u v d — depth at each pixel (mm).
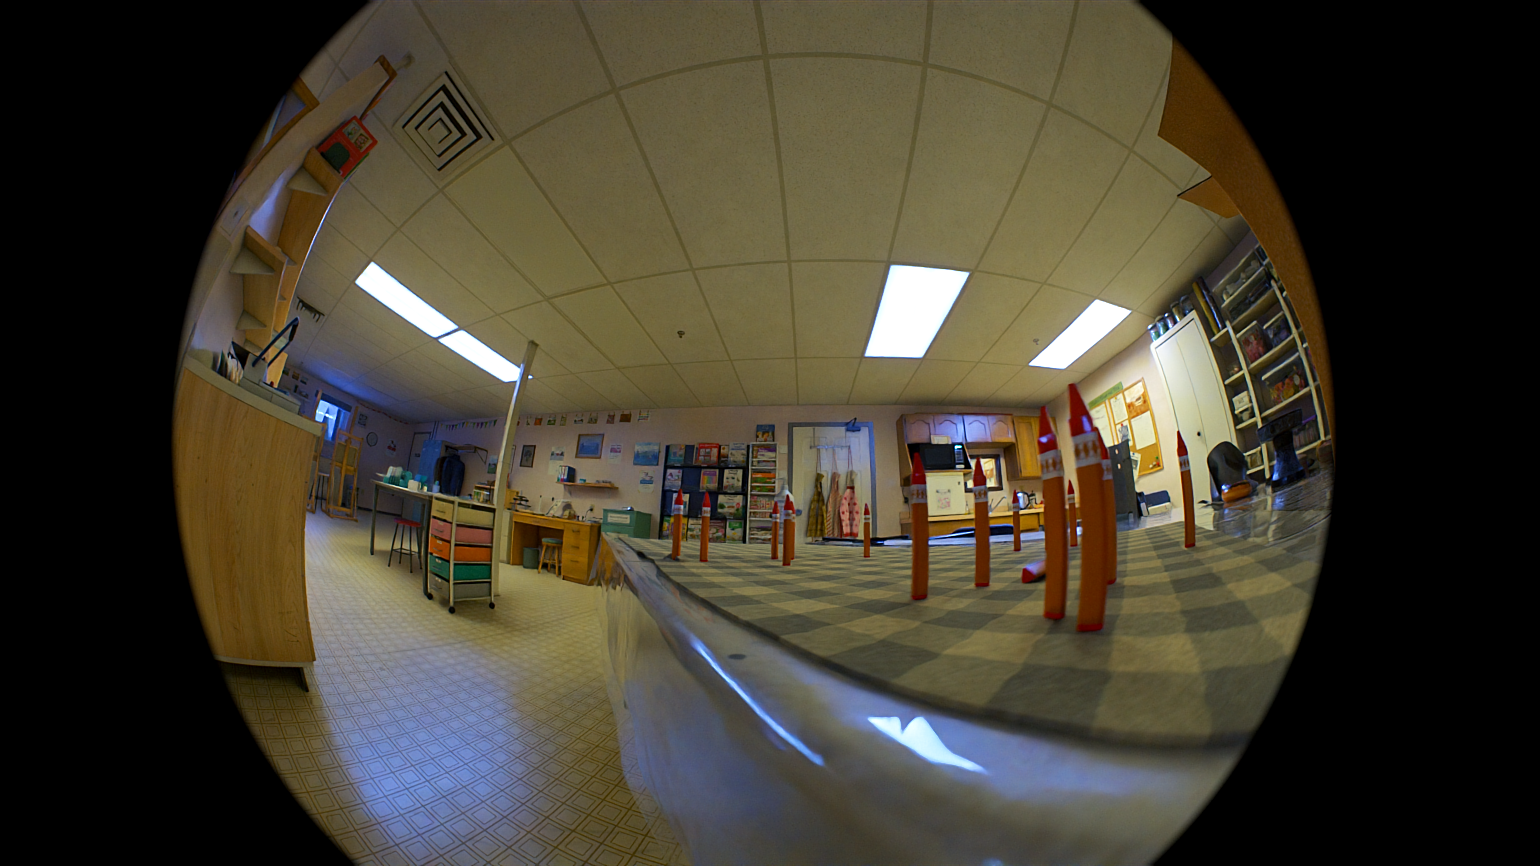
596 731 789
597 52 574
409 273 1441
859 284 1987
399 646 738
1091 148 573
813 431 3993
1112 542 115
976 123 773
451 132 655
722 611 178
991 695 55
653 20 487
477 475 4627
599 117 883
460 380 3373
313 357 1912
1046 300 1720
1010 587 173
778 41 610
